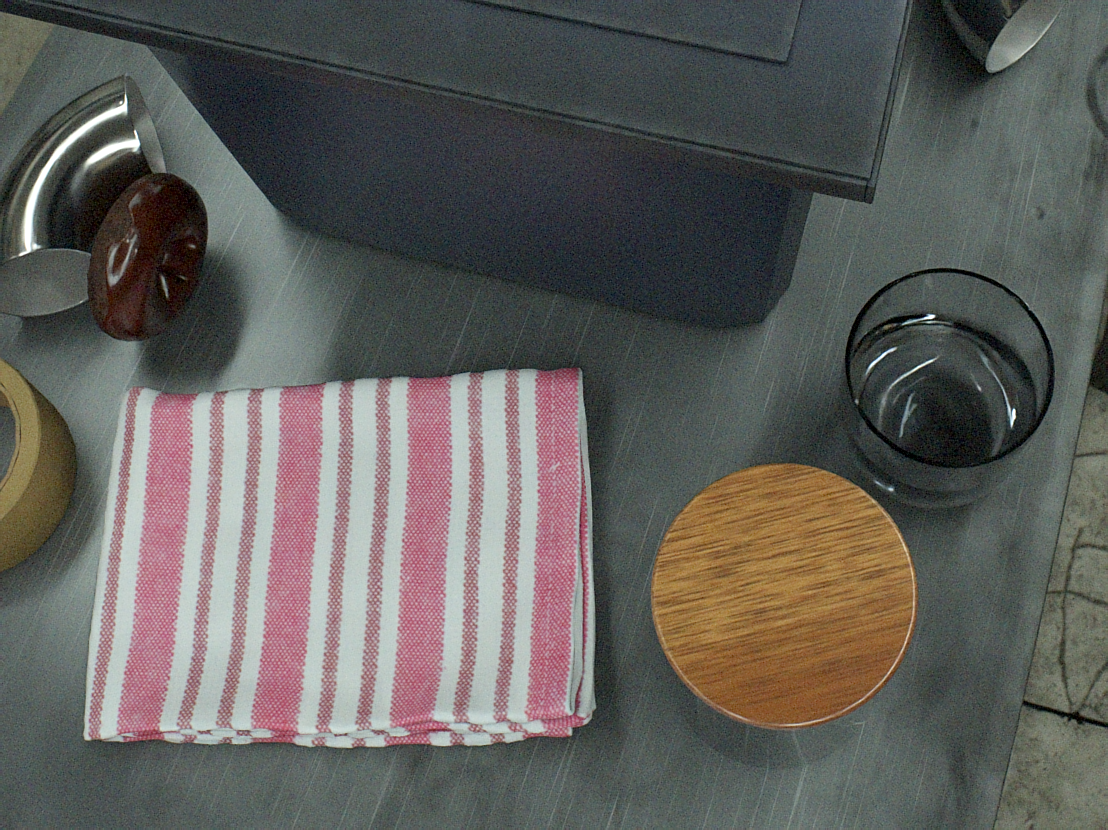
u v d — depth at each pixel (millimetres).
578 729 640
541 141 602
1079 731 1428
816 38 544
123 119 758
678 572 555
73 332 760
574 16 553
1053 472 692
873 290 750
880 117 525
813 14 550
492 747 638
